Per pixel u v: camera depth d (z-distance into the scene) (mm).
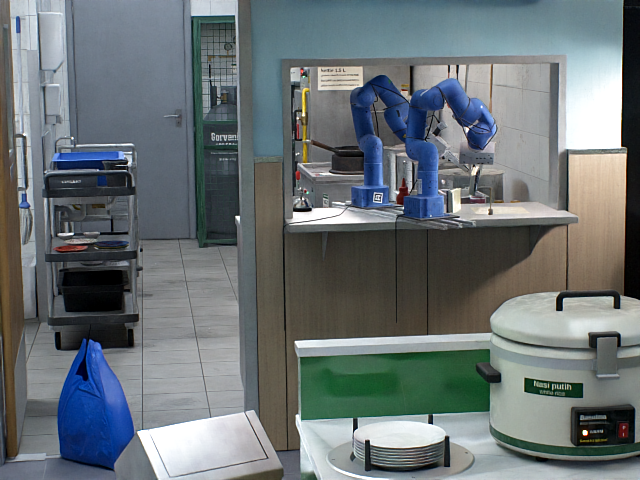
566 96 5614
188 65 11334
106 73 11277
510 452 2875
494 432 2886
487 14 5531
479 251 5645
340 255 5576
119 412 5439
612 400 2739
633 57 6005
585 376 2728
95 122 11322
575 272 5709
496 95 7169
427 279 5641
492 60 5556
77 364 5502
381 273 5608
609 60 5619
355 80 9271
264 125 5484
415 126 5421
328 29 5461
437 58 5527
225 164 11070
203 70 11354
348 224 5399
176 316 8397
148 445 3820
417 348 3124
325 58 5472
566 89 5610
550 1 5555
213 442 3906
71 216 8487
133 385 6760
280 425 5646
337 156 8853
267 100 5471
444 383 3152
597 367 2705
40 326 8162
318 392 3118
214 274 9842
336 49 5476
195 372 7002
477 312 5681
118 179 7453
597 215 5685
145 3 11236
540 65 6359
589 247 5701
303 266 5564
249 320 5564
